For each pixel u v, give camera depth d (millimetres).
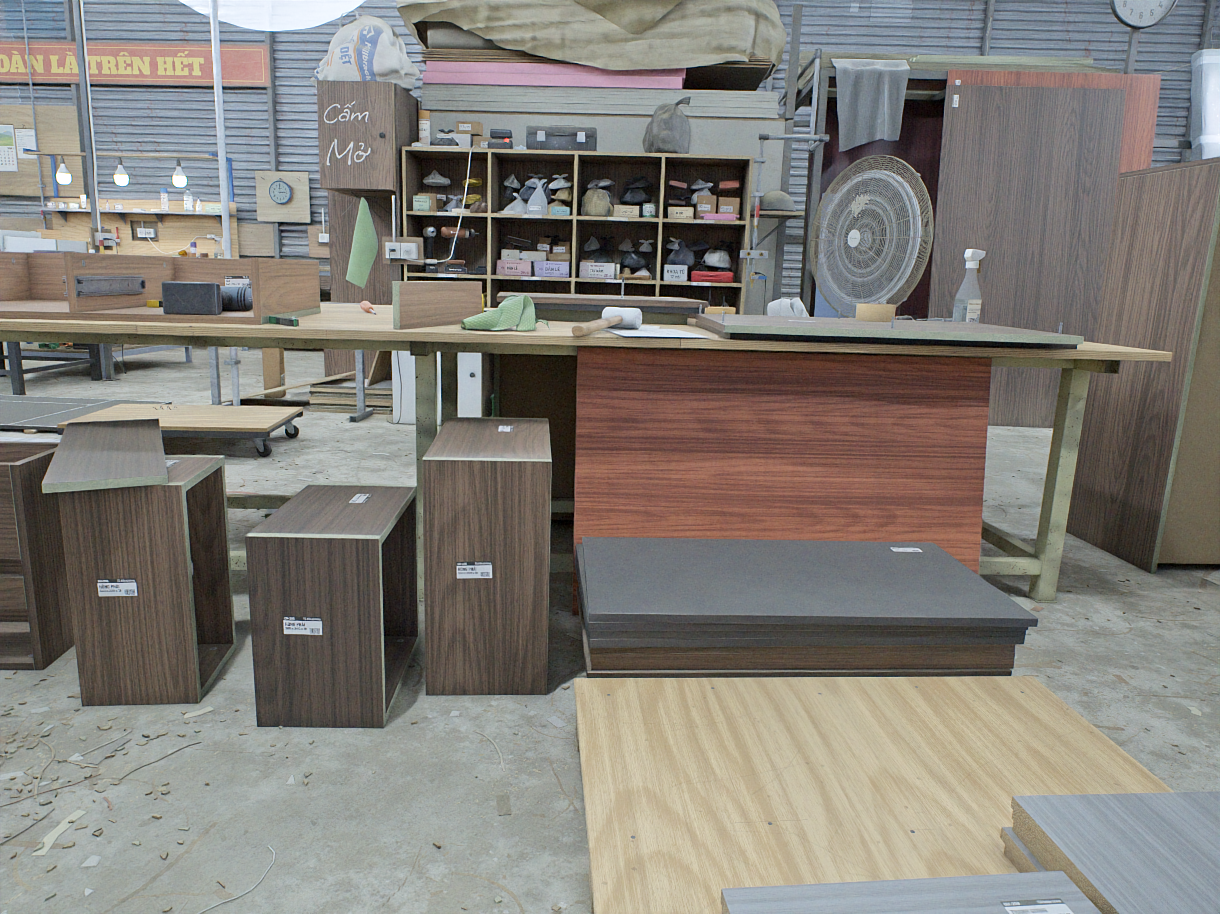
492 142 4712
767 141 5008
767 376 2156
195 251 8505
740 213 5024
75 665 1820
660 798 1254
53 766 1455
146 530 1594
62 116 8707
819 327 1965
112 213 8840
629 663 1649
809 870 1109
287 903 1161
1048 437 5043
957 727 1482
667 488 2162
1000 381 5360
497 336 1932
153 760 1483
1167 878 981
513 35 4853
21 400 4948
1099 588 2500
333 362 5553
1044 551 2345
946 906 901
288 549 1529
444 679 1738
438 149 4728
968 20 8185
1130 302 2755
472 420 2076
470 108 5056
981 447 2215
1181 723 1726
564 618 2158
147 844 1268
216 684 1760
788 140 4999
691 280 4861
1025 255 5262
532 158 4923
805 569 1886
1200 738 1670
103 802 1363
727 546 2031
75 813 1332
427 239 4959
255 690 1586
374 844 1287
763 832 1183
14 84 8773
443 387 2701
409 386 4728
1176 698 1833
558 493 2894
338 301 5466
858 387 2176
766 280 5180
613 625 1611
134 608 1623
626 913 1024
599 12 4801
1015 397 5367
